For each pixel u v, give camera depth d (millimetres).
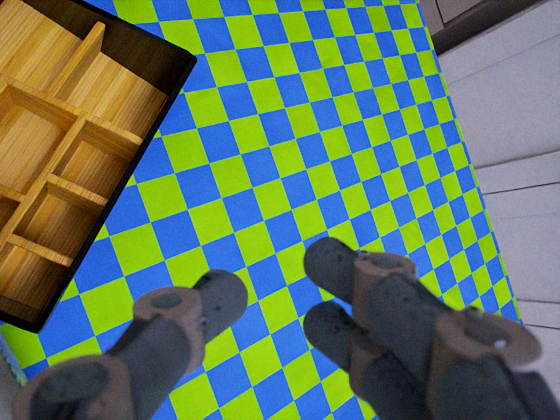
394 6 658
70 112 324
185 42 461
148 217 414
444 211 651
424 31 689
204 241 441
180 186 435
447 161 672
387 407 76
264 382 454
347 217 547
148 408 68
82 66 359
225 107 476
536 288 943
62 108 323
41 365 351
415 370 66
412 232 607
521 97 834
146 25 441
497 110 883
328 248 96
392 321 72
